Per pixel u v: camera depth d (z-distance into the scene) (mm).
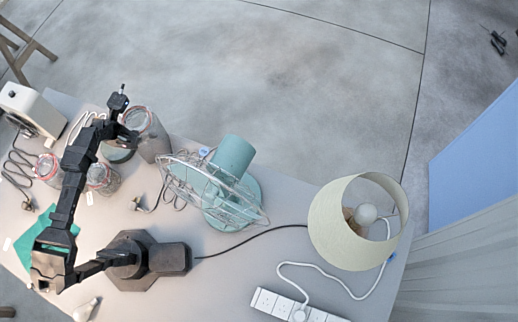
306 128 1985
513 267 628
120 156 1107
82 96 2195
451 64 2123
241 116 2043
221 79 2160
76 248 601
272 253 987
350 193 1815
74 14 2569
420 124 1952
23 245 1031
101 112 1222
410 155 1878
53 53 2400
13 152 1185
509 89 1068
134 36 2380
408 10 2344
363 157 1892
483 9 2350
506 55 2146
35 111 1023
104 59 2314
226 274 970
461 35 2231
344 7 2372
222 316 922
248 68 2182
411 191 1793
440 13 2328
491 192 1139
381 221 1001
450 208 1484
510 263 646
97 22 2490
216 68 2199
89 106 1238
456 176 1472
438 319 886
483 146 1247
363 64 2149
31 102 997
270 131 1991
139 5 2523
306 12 2364
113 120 804
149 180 1101
